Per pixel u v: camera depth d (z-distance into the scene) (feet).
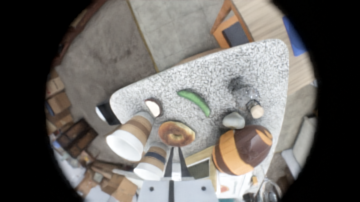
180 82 0.722
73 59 4.165
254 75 0.594
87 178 11.249
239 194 1.358
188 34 2.951
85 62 4.137
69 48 3.850
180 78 0.706
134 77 4.106
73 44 3.704
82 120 6.529
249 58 0.551
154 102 0.803
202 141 0.994
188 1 2.429
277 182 6.541
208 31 2.798
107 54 3.754
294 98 3.153
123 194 3.658
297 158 3.676
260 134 0.573
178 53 3.316
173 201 0.275
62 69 4.702
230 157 0.601
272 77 0.569
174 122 0.879
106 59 3.880
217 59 0.596
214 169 0.771
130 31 3.167
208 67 0.632
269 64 0.536
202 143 1.009
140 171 0.959
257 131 0.596
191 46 3.127
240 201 2.043
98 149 9.429
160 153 1.007
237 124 0.655
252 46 0.514
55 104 5.015
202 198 0.304
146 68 3.804
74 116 7.165
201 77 0.675
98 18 2.978
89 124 7.055
